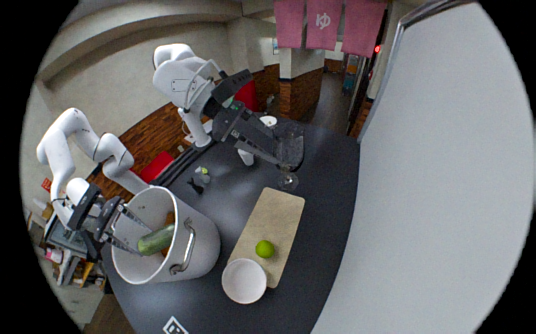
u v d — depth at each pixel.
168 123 1.434
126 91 0.771
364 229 0.344
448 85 0.109
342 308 0.199
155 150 1.382
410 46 0.234
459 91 0.084
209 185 0.623
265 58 2.608
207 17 0.951
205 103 0.198
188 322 0.208
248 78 0.211
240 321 0.243
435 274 0.067
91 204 0.115
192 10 0.681
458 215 0.073
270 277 0.354
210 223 0.439
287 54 1.285
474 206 0.052
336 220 0.488
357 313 0.147
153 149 1.348
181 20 0.772
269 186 0.615
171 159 1.341
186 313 0.231
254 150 0.252
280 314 0.266
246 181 0.637
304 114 2.697
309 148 0.788
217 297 0.295
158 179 0.638
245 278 0.344
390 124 0.396
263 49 2.392
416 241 0.133
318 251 0.411
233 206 0.546
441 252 0.076
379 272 0.178
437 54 0.118
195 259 0.271
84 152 0.421
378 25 0.601
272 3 0.951
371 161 0.513
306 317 0.254
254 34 1.581
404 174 0.244
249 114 0.287
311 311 0.267
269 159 0.280
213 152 0.794
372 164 0.490
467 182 0.071
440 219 0.103
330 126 2.455
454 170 0.099
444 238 0.082
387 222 0.245
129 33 0.445
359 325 0.117
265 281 0.308
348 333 0.119
